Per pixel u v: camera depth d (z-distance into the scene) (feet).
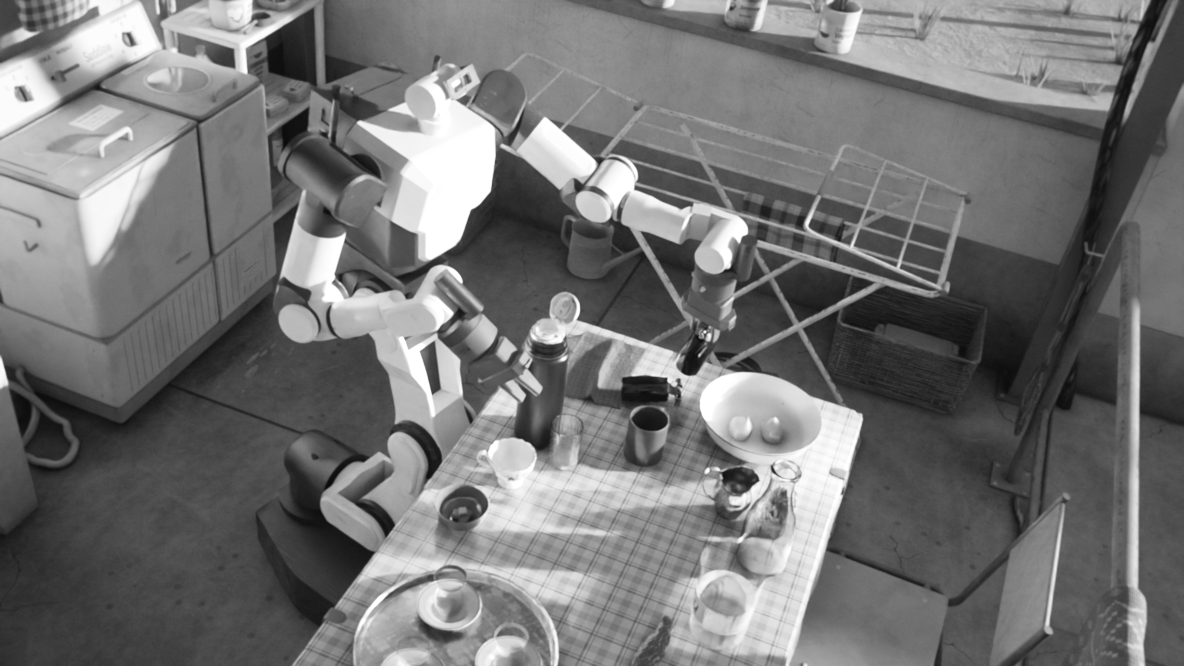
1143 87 10.690
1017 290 12.781
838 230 9.702
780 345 13.234
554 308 7.513
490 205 14.394
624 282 13.868
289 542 9.415
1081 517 11.556
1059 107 11.723
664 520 7.472
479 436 7.886
